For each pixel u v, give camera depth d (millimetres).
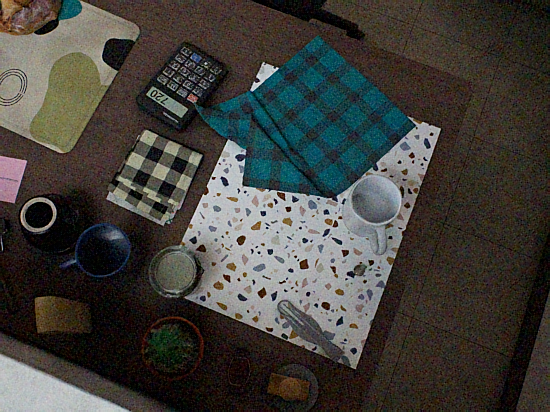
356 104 970
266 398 854
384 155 949
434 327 1609
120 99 972
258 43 1001
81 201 927
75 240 868
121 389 825
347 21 1750
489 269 1652
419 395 1563
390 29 1842
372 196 924
